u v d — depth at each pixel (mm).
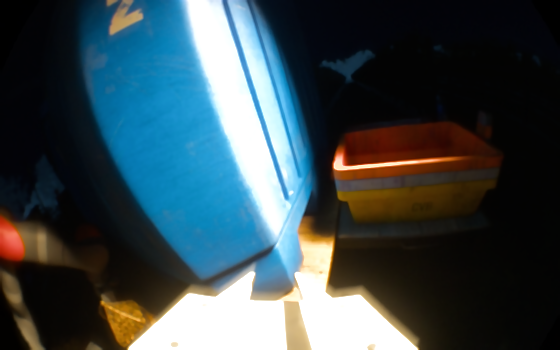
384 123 1107
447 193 438
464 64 1784
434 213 516
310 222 760
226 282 377
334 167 557
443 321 540
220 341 66
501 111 2310
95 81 152
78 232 333
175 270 368
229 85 275
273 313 99
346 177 539
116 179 221
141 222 271
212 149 271
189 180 269
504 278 472
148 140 222
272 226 381
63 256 235
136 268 751
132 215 276
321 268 546
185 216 284
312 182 721
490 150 359
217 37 242
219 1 234
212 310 95
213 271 343
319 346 66
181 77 215
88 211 800
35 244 149
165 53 191
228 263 353
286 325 85
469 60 3135
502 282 467
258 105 366
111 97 175
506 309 321
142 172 231
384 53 4622
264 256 398
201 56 218
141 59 178
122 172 216
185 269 320
